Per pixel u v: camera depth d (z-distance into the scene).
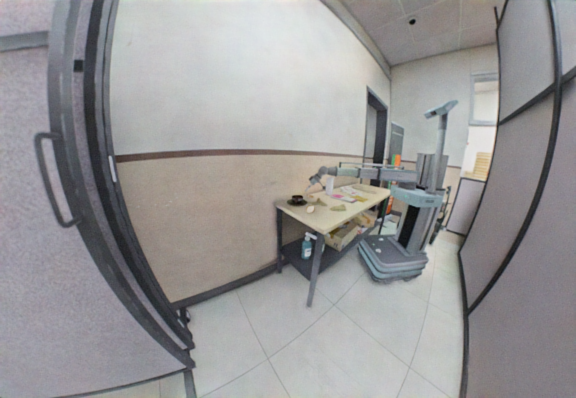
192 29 0.464
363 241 1.254
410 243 0.985
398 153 1.891
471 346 0.324
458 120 1.318
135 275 0.288
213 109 0.659
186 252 0.732
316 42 0.913
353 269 1.206
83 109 0.161
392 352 0.492
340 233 1.121
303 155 1.113
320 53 0.966
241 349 0.574
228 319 0.746
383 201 2.006
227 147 0.758
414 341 0.511
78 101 0.149
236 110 0.732
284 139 0.972
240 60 0.656
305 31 0.827
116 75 0.353
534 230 0.249
